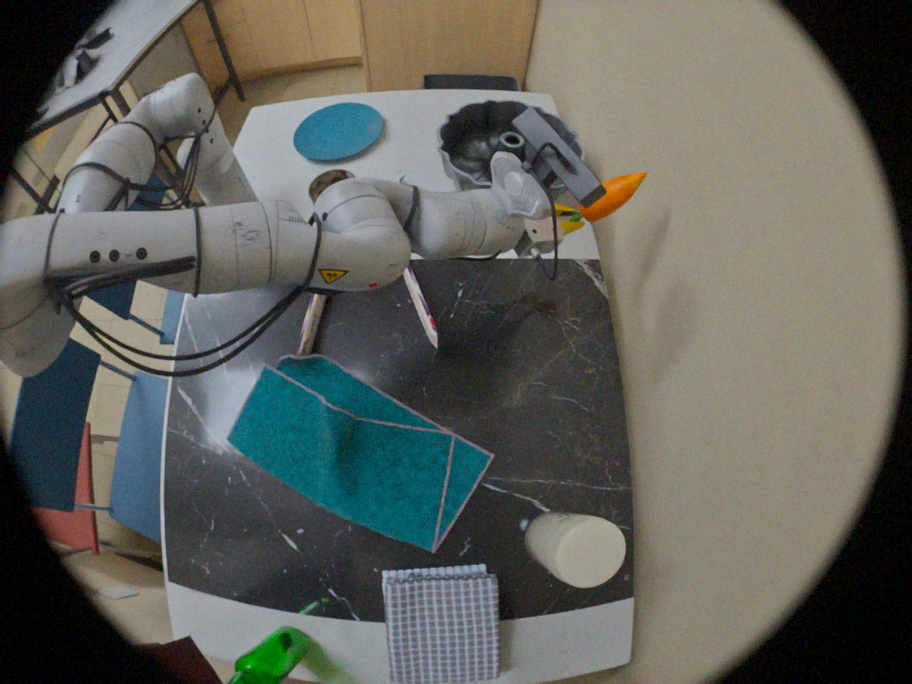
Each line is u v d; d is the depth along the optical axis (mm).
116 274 186
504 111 737
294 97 1944
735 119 314
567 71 817
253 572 461
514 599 461
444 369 598
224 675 416
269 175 754
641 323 593
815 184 222
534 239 443
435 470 531
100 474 1116
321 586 462
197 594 435
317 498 501
